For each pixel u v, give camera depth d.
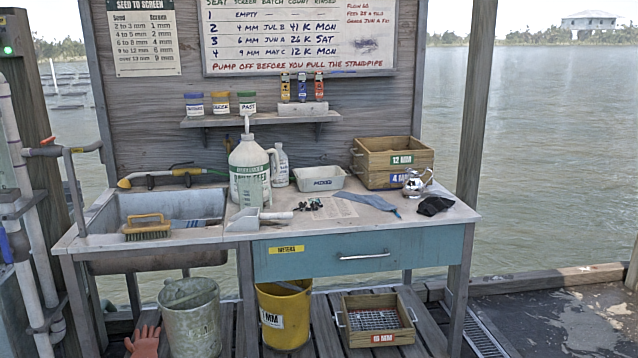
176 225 1.832
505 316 2.449
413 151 1.769
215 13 1.752
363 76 1.854
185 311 1.609
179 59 1.792
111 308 2.486
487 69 2.083
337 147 2.020
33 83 1.383
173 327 1.649
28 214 1.380
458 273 1.647
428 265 1.586
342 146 2.022
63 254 1.378
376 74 1.859
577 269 2.747
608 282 2.759
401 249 1.547
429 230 1.539
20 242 1.286
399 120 2.023
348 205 1.662
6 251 1.246
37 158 1.430
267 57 1.837
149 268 1.511
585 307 2.510
